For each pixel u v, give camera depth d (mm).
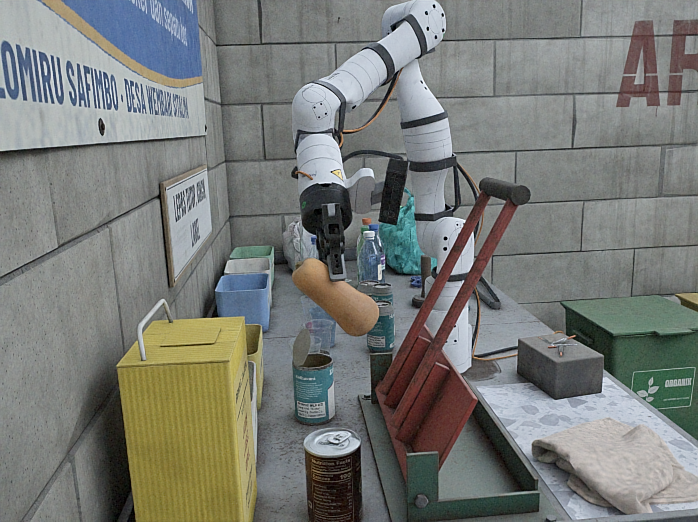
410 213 2188
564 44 2406
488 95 2422
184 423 709
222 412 709
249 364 1103
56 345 629
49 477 598
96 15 800
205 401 705
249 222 2436
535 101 2443
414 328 1015
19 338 547
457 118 2427
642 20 2417
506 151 2479
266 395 1245
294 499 893
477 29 2363
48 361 607
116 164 880
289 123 2369
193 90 1599
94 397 739
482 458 974
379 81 1075
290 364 1404
